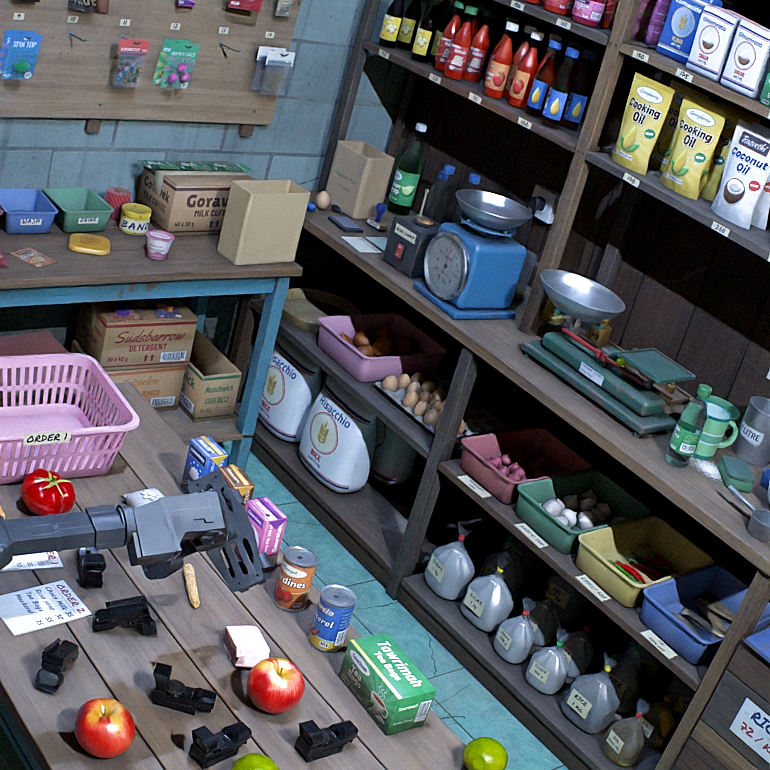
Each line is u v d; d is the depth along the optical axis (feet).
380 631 10.101
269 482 11.823
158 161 10.465
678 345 9.677
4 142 9.732
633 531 9.342
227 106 10.818
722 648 7.741
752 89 7.904
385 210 11.215
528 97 9.944
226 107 10.817
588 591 8.707
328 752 4.937
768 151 8.017
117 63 9.895
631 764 8.833
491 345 9.398
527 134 10.809
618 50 8.740
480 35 10.342
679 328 9.653
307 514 11.478
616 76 8.869
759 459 8.643
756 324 9.055
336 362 11.141
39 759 4.529
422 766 5.033
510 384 11.291
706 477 8.249
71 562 5.680
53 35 9.381
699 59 8.249
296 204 10.182
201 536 4.368
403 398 10.722
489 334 9.597
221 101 10.750
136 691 4.992
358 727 5.167
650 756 8.971
